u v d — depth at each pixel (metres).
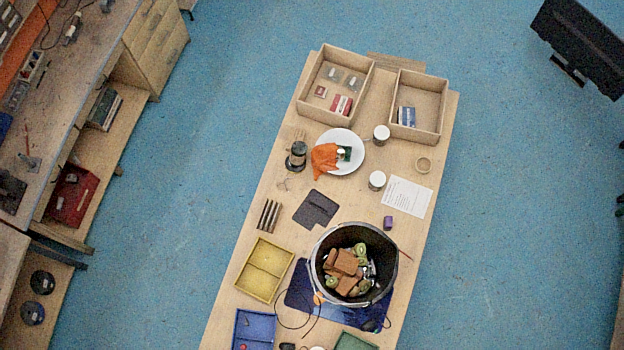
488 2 3.530
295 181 2.131
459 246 2.846
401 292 1.947
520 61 3.325
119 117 3.006
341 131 2.146
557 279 2.742
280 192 2.114
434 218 2.914
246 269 1.990
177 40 3.159
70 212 2.599
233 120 3.178
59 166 2.227
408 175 2.132
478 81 3.261
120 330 2.685
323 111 2.100
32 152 2.166
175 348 2.651
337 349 1.864
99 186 2.835
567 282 2.731
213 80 3.293
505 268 2.785
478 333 2.648
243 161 3.071
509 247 2.832
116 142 2.941
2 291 1.985
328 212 2.071
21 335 2.492
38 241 2.888
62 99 2.271
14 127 2.222
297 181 2.131
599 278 2.725
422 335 2.659
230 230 2.911
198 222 2.931
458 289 2.751
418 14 3.478
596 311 2.646
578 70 3.208
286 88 3.257
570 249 2.809
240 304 1.941
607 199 2.922
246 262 1.974
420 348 2.631
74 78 2.314
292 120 2.239
